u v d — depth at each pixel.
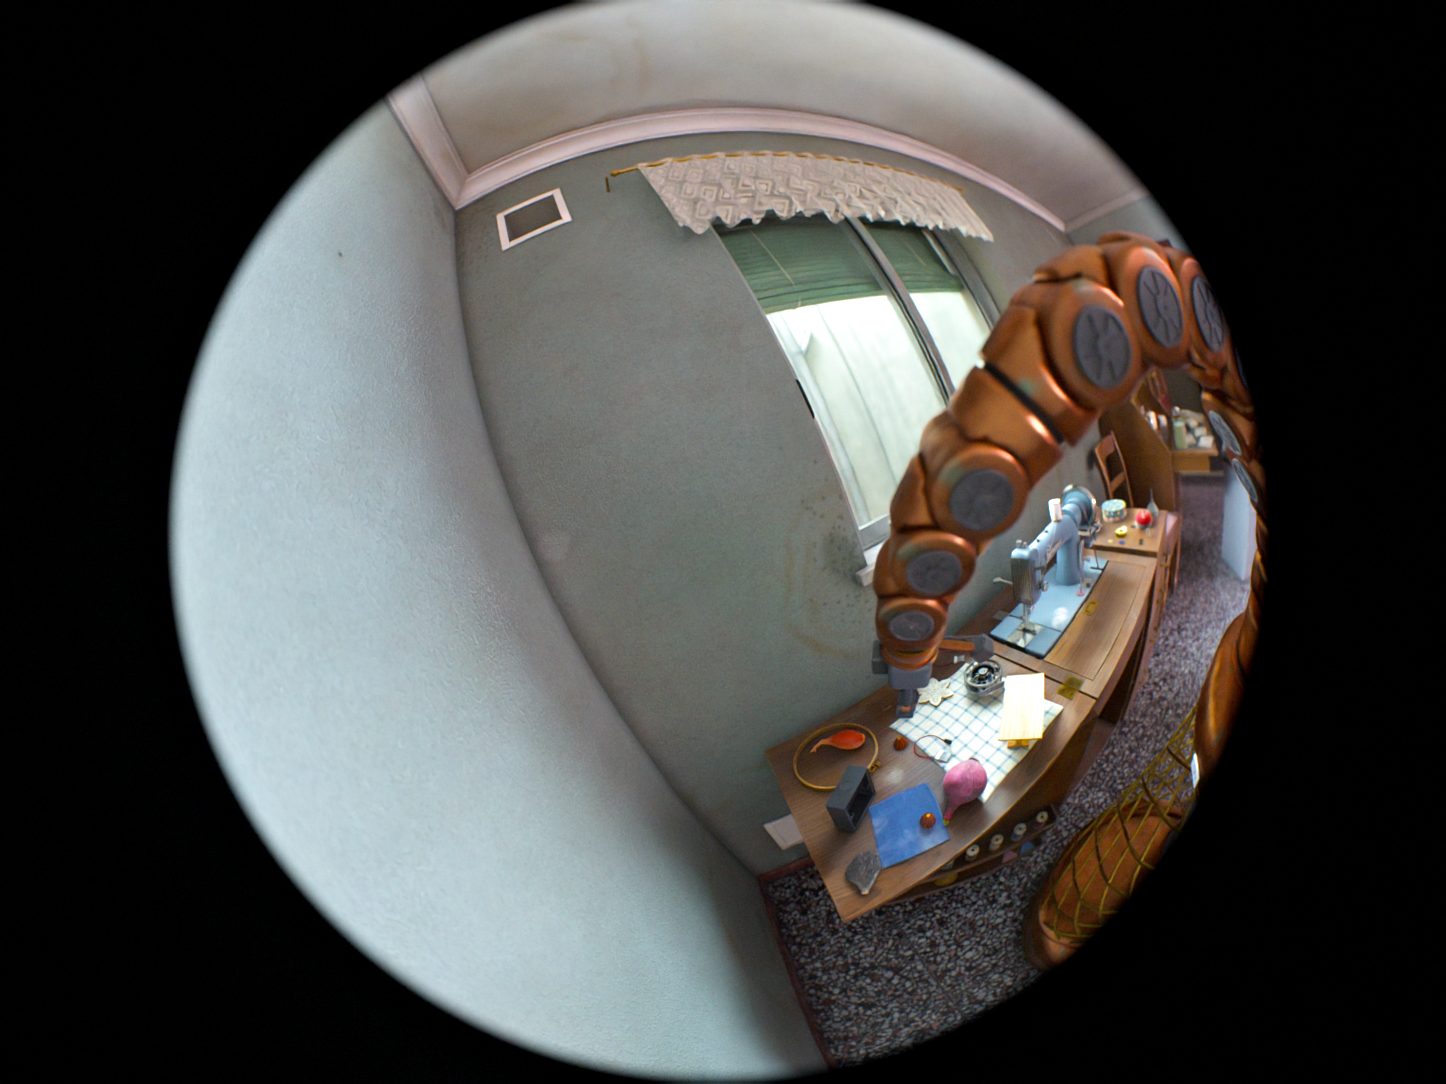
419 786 0.145
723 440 0.656
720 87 0.376
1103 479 0.827
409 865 0.077
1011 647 0.554
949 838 0.266
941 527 0.198
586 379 0.606
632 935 0.203
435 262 0.401
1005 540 0.800
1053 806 0.295
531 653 0.454
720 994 0.162
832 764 0.538
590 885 0.235
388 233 0.206
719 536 0.668
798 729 0.729
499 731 0.292
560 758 0.374
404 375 0.312
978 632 0.661
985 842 0.361
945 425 0.197
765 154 0.551
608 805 0.404
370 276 0.196
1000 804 0.263
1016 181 0.637
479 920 0.085
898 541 0.229
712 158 0.585
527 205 0.523
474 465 0.491
